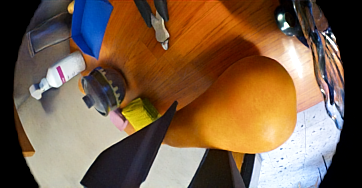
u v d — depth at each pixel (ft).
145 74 0.606
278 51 0.265
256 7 0.230
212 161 0.308
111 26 0.527
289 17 0.184
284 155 3.691
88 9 0.517
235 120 0.181
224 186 0.214
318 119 2.121
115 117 1.014
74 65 0.840
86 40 0.718
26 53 0.402
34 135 0.662
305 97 0.268
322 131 2.080
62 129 1.030
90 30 0.624
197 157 2.287
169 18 0.380
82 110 1.322
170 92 0.591
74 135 1.128
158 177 1.643
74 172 0.915
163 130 0.220
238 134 0.181
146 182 1.492
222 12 0.291
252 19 0.258
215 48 0.371
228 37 0.329
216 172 0.267
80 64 0.902
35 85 0.502
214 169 0.280
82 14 0.562
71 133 1.107
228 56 0.364
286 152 3.558
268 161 4.395
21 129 0.376
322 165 2.277
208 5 0.296
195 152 2.306
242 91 0.173
